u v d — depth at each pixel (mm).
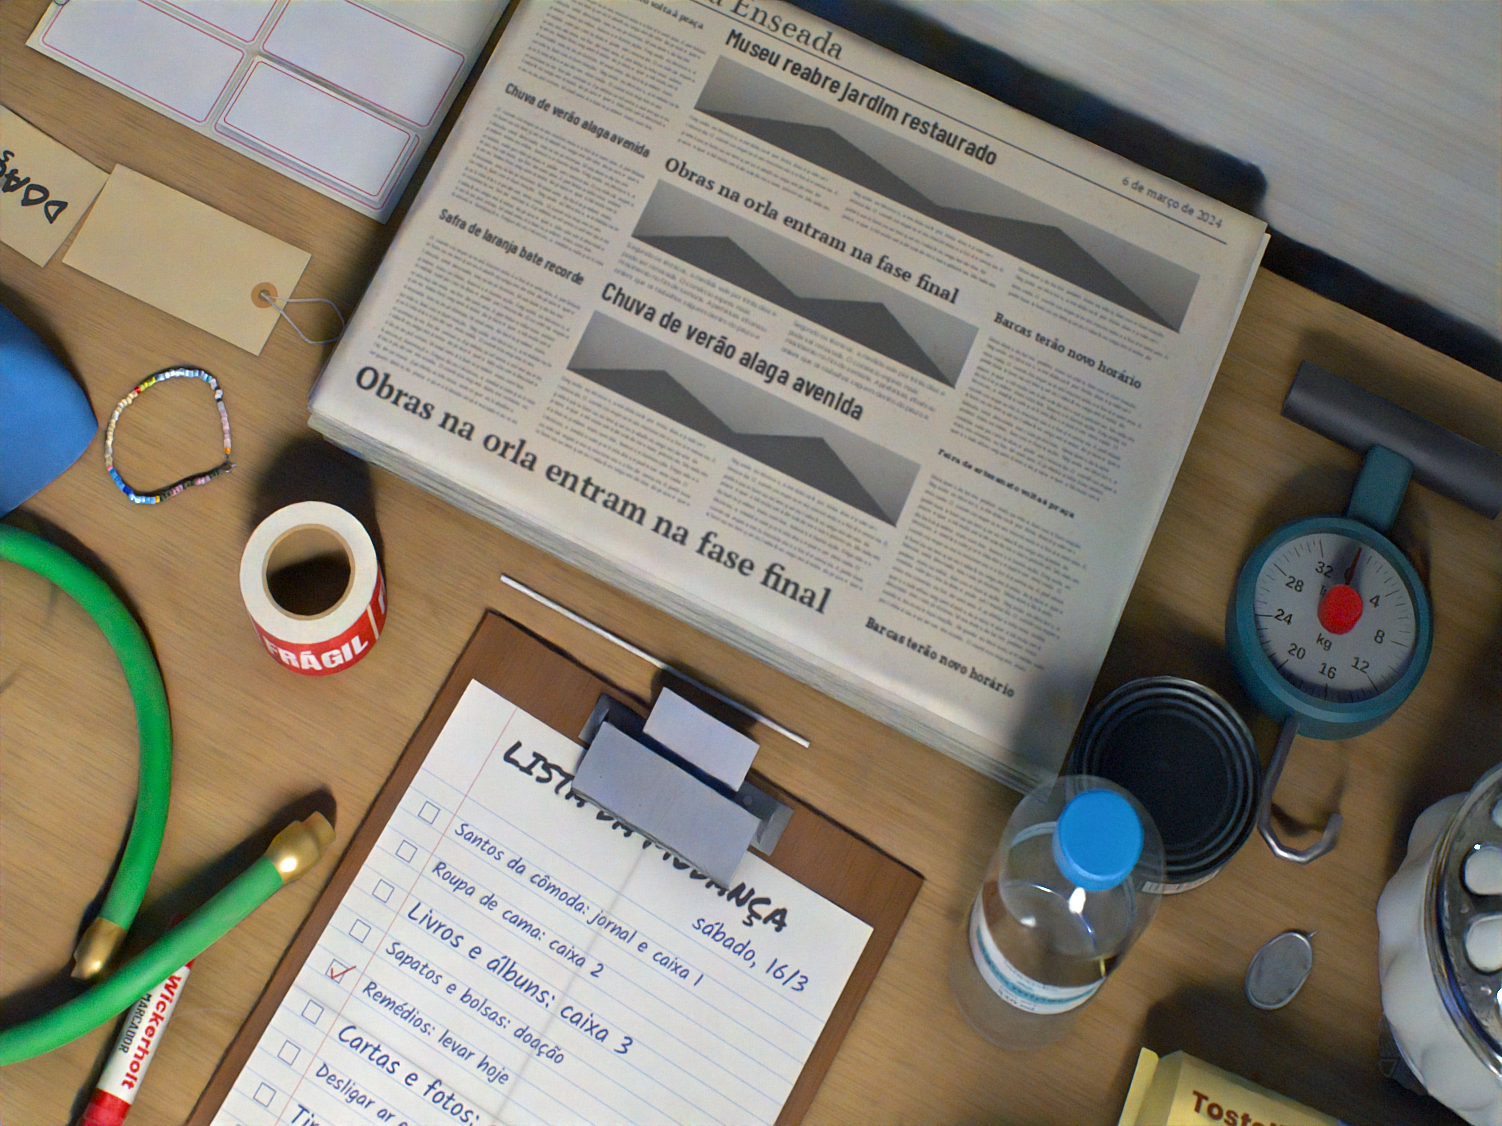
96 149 1183
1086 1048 1047
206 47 1203
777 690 1098
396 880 1059
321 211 1174
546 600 1107
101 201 1172
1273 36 1091
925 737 1074
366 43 1206
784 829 1072
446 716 1086
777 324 1116
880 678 1059
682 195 1137
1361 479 1117
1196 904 1070
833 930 1056
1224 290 1128
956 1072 1042
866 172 1144
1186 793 1056
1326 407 1125
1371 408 1123
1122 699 1069
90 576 1093
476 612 1107
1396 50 1058
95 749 1080
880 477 1091
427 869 1061
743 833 1057
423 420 1094
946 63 1234
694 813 1060
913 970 1056
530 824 1069
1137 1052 1047
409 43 1207
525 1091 1028
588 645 1103
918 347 1114
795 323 1116
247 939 1053
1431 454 1117
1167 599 1118
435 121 1191
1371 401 1125
